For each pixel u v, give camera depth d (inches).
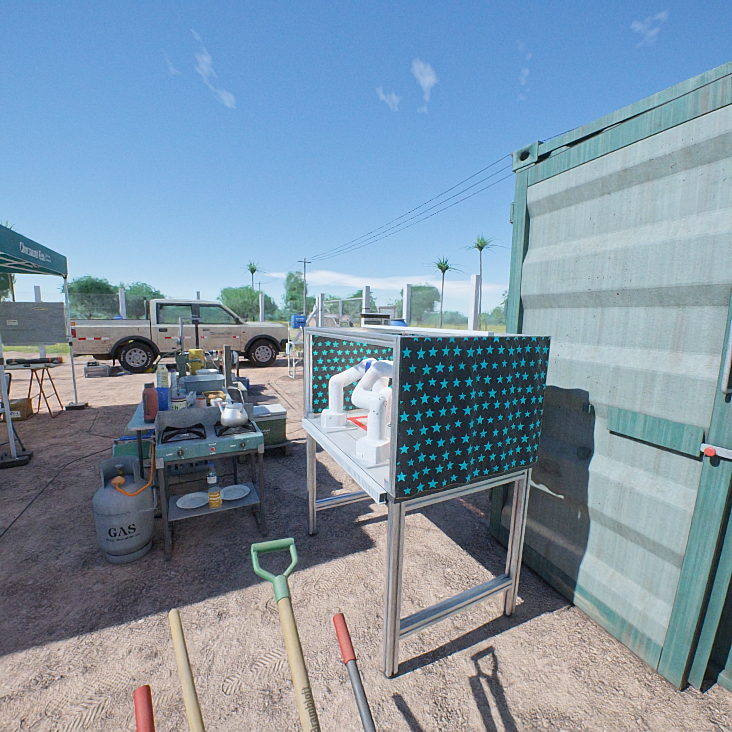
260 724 45.10
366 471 54.42
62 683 48.52
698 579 46.45
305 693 27.29
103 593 66.40
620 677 51.57
